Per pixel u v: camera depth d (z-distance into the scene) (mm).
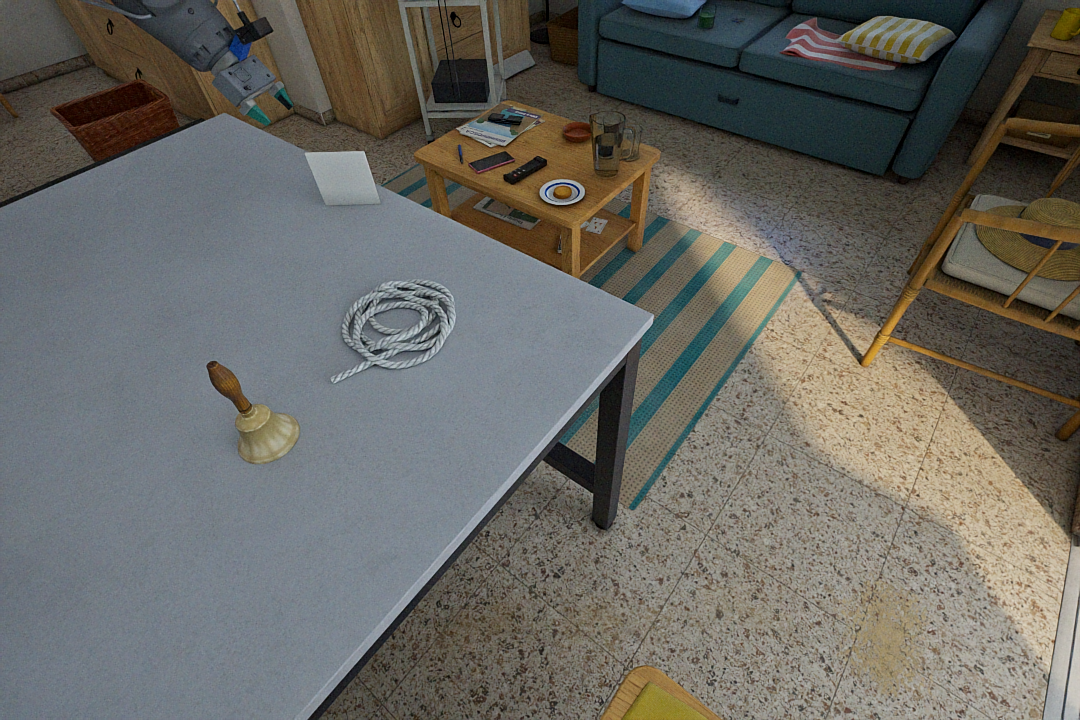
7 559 643
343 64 2728
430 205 2503
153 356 850
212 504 681
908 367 1800
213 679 553
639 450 1621
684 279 2114
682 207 2437
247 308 916
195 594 609
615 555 1422
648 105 2990
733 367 1819
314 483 696
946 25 2435
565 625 1315
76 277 985
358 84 2755
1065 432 1581
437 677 1251
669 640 1286
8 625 594
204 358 844
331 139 2957
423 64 2903
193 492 693
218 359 842
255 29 876
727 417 1694
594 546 1440
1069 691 1190
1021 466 1552
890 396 1726
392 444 730
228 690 546
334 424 755
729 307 2005
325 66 2837
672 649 1273
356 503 676
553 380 794
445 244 1014
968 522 1450
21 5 3384
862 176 2555
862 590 1346
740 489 1533
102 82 3566
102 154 2624
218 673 557
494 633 1308
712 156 2715
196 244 1038
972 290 1511
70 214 1120
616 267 2174
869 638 1275
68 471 719
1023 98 2664
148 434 754
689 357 1853
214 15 888
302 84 2938
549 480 1571
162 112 2704
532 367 811
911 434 1633
